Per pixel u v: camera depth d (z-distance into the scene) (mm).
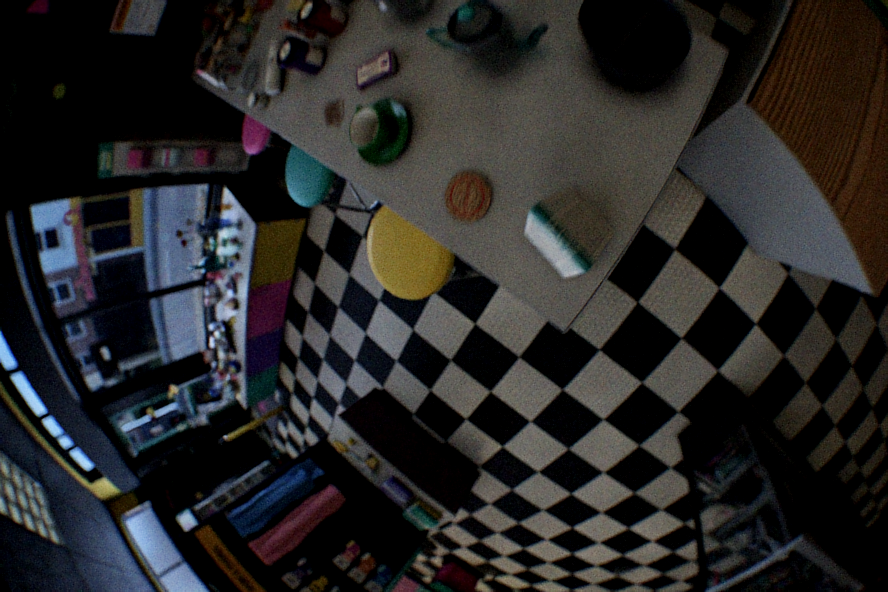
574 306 464
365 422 1804
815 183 277
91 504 998
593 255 342
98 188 895
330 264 2045
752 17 528
